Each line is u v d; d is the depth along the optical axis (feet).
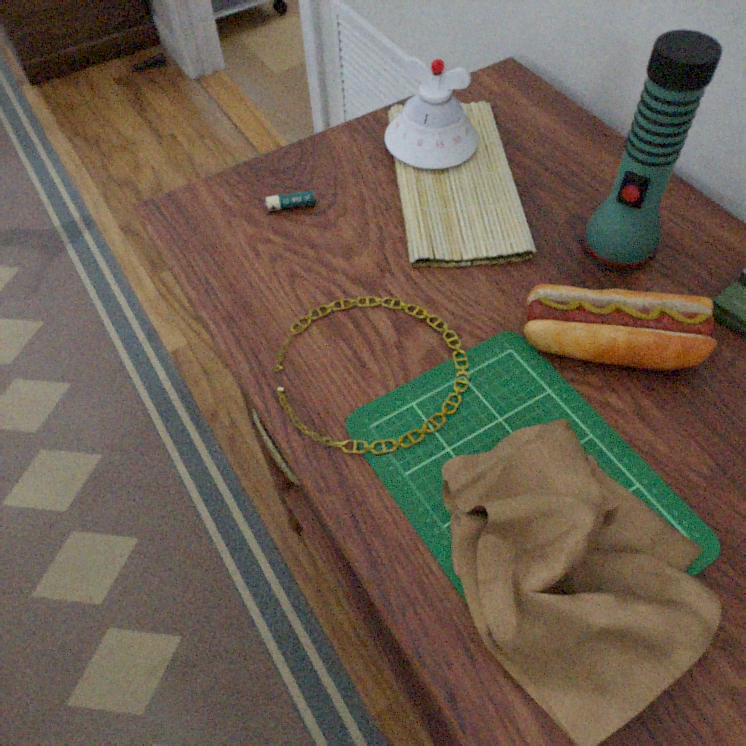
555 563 1.363
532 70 2.823
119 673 3.950
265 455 3.544
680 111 1.682
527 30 2.744
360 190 2.349
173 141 6.877
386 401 1.833
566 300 1.865
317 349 1.956
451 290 2.069
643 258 2.046
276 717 3.788
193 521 4.481
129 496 4.601
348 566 3.607
